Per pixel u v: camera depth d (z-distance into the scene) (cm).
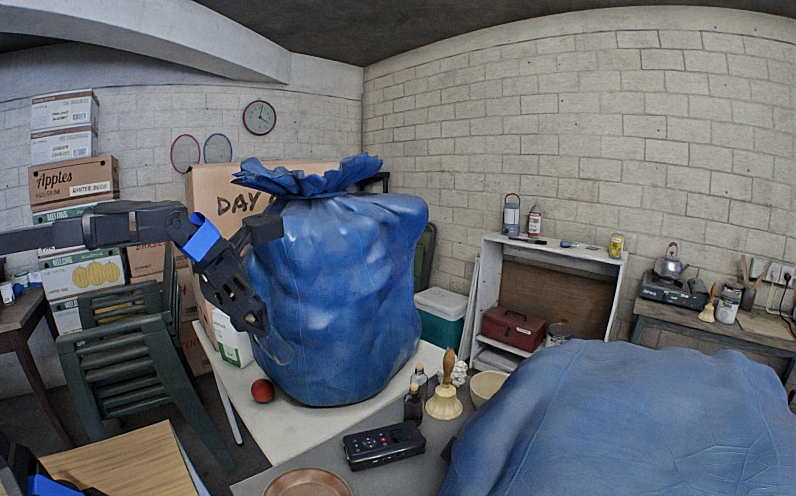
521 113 169.1
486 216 200.8
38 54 77.2
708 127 94.1
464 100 195.6
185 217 28.2
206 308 80.9
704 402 22.8
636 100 119.2
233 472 103.6
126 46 93.7
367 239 66.6
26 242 15.0
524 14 144.1
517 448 28.7
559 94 149.5
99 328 70.1
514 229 172.1
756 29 55.3
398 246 76.3
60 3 43.6
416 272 235.7
